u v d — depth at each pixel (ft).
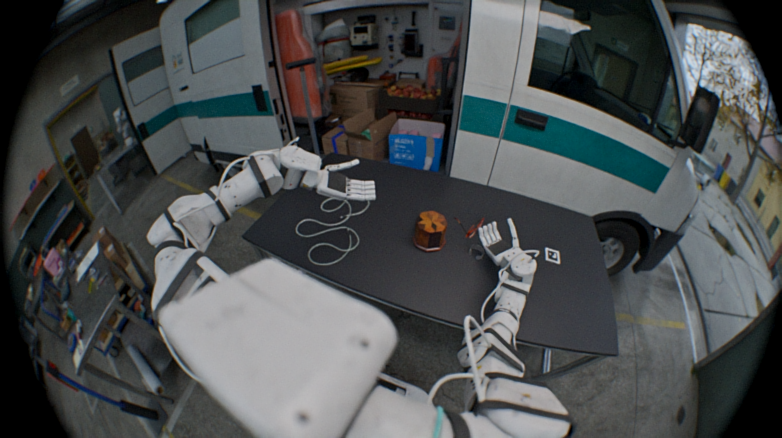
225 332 0.285
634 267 4.040
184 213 1.233
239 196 1.539
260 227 3.257
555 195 3.880
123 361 2.655
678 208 2.563
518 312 1.745
